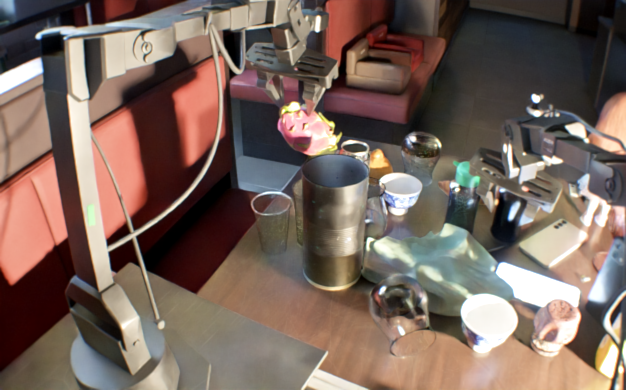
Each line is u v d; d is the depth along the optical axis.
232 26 0.535
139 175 1.080
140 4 3.239
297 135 0.806
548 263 0.811
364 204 0.725
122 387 0.481
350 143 0.989
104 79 0.367
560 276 0.792
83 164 0.402
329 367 0.653
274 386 0.584
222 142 1.420
